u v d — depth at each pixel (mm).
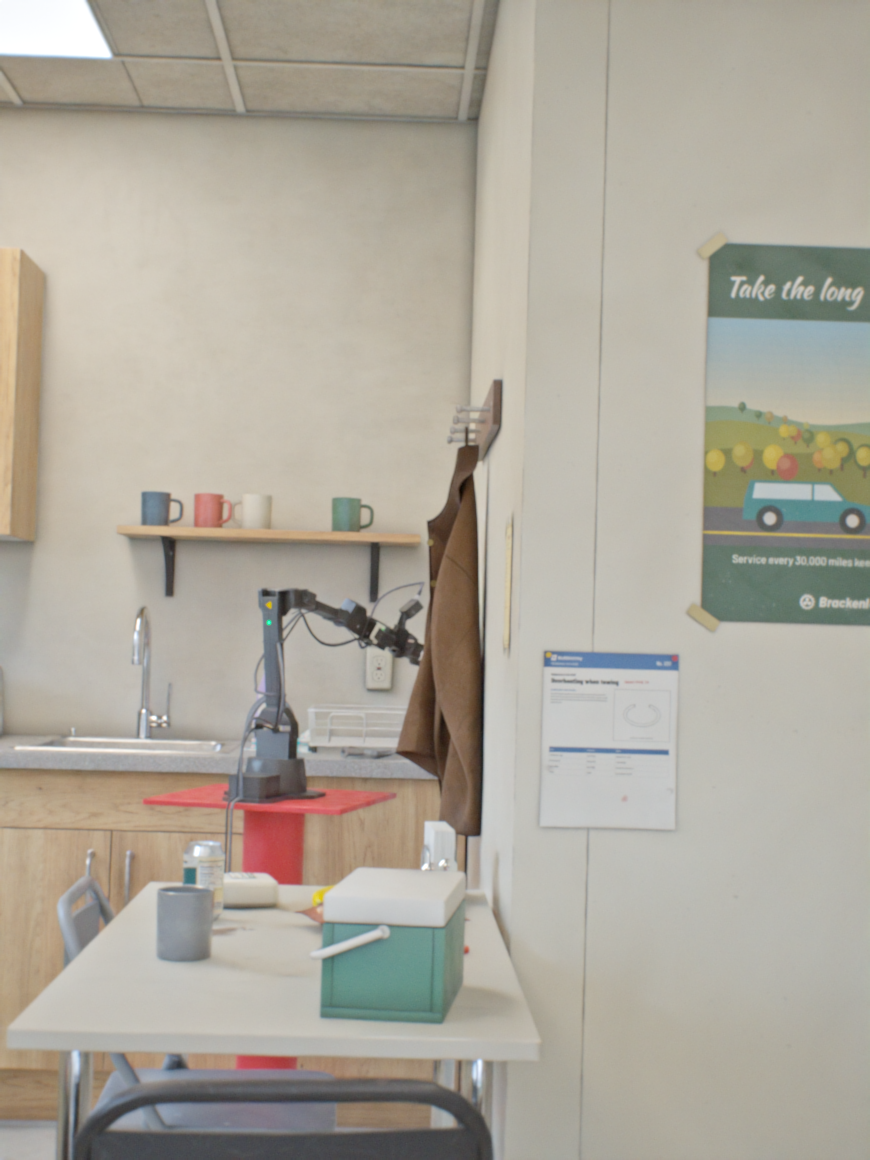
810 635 2811
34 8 4058
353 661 4809
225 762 4172
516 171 3178
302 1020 2105
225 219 4841
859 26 2846
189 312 4830
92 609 4796
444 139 4863
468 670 3686
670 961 2789
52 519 4802
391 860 4213
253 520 4651
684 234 2828
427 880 2269
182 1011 2136
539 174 2826
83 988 2256
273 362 4831
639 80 2835
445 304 4848
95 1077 4243
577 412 2814
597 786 2793
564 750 2793
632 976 2787
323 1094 1624
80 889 2819
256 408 4825
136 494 4810
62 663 4789
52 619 4793
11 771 4198
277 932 2725
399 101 4711
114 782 4203
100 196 4834
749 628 2809
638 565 2808
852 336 2827
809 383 2823
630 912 2790
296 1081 1627
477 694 3679
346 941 2111
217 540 4811
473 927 2826
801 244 2832
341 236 4847
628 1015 2784
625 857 2793
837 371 2824
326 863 4209
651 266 2825
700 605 2809
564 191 2826
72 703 4787
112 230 4832
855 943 2797
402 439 4832
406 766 4182
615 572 2807
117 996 2213
